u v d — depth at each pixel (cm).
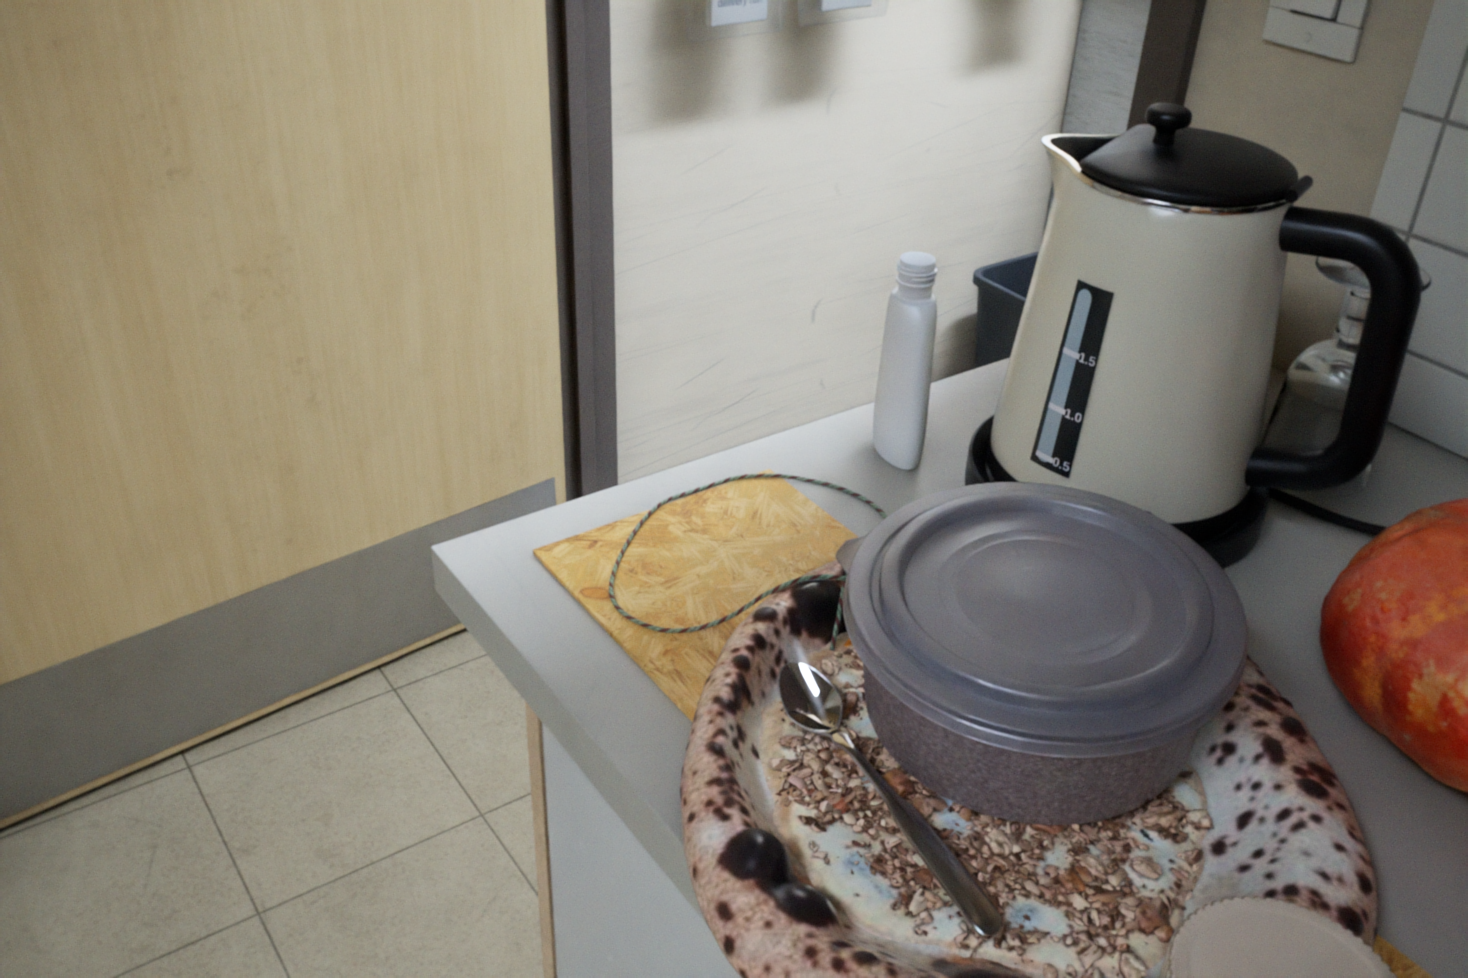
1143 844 57.5
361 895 169.2
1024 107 249.3
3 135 139.6
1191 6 95.4
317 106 160.1
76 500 162.2
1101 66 245.5
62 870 171.0
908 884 55.4
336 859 174.0
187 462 169.5
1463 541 62.2
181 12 145.6
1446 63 82.2
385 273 176.1
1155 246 68.2
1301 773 58.8
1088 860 56.3
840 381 255.2
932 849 55.5
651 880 72.1
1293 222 68.7
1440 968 53.9
